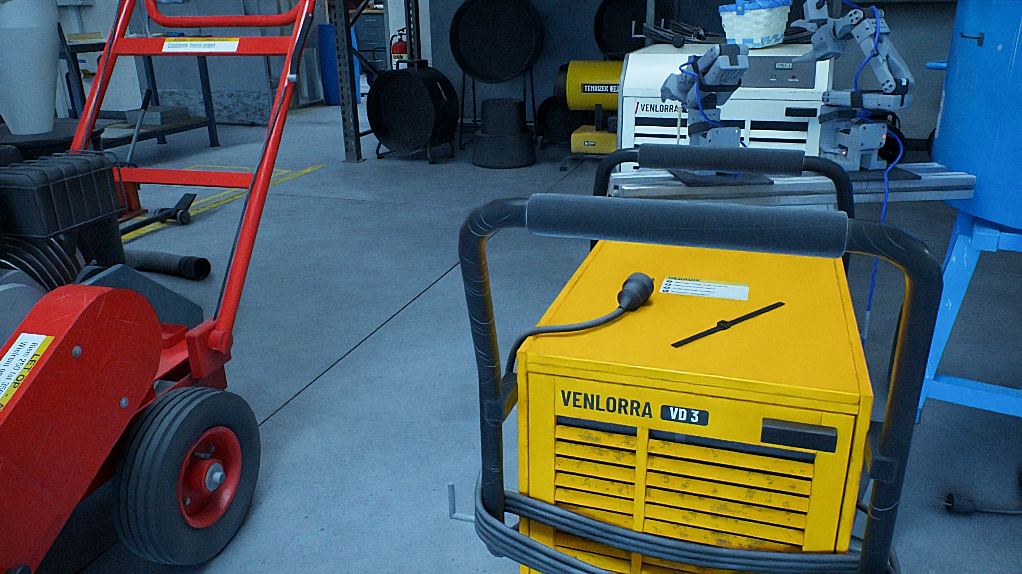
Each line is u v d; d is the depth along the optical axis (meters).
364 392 2.111
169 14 6.655
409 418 1.975
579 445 0.867
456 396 2.081
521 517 0.914
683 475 0.853
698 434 0.804
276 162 5.189
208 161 5.262
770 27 2.011
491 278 2.958
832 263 1.095
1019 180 1.272
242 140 6.051
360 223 3.724
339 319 2.600
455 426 1.934
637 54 1.953
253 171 4.923
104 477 1.357
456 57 5.362
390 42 6.047
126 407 1.265
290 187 4.477
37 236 1.267
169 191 4.432
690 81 1.390
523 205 0.623
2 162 1.412
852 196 1.217
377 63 8.589
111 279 1.959
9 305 1.263
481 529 0.857
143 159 5.370
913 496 1.635
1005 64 1.273
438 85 4.983
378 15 10.886
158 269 3.069
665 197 1.308
